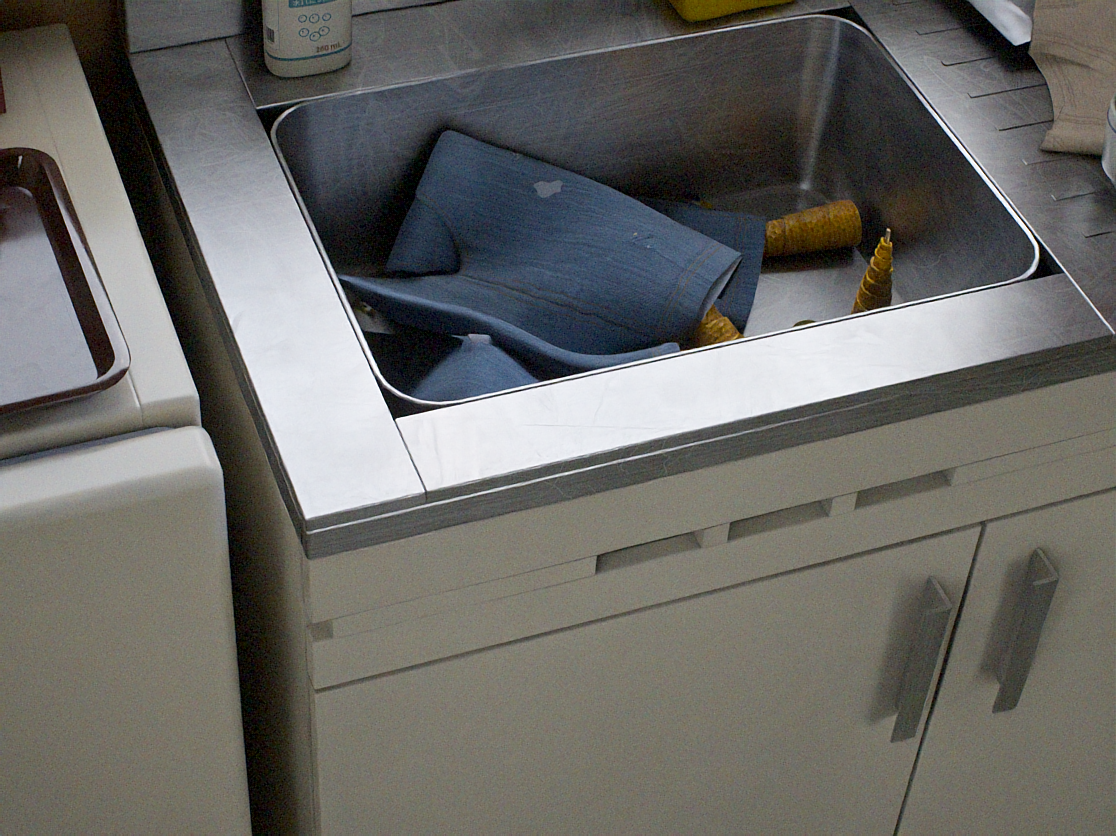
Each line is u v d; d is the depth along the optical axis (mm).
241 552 1672
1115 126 1608
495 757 1623
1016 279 1573
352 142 1714
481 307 1723
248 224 1568
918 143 1739
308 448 1411
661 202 1829
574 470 1429
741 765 1755
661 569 1537
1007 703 1773
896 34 1787
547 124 1773
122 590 1369
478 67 1720
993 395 1534
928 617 1641
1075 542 1708
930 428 1537
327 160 1717
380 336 1737
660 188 1859
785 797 1815
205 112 1659
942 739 1843
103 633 1390
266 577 1576
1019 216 1627
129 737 1471
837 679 1718
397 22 1758
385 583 1440
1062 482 1644
